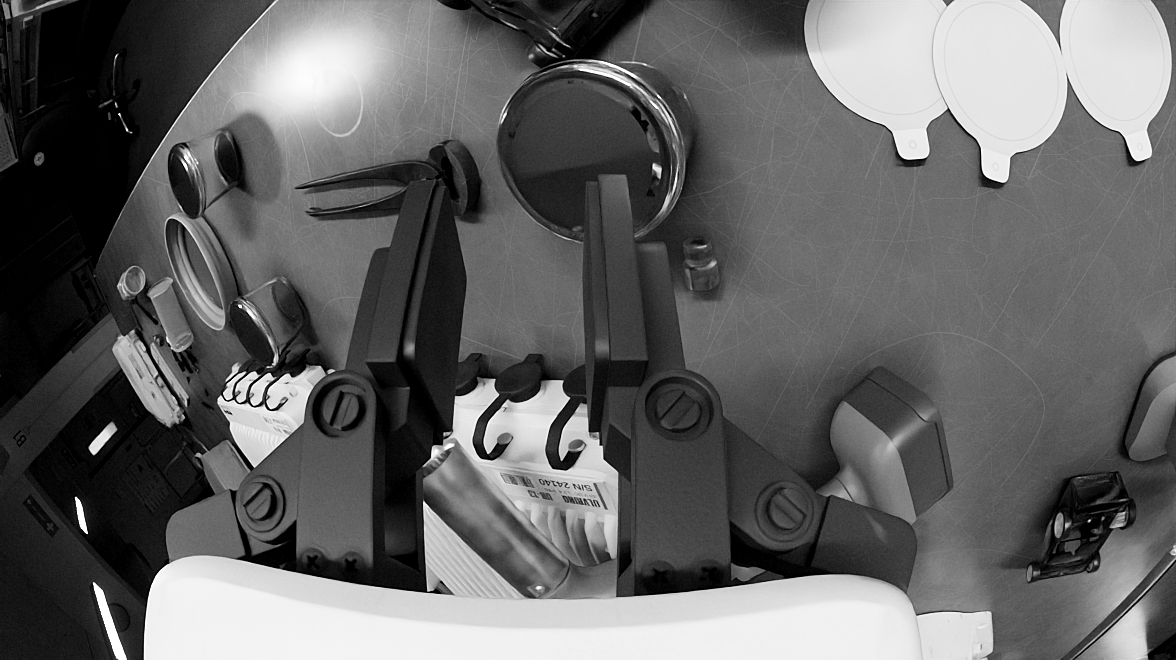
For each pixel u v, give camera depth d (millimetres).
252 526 60
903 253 238
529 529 259
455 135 302
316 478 61
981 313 232
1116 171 144
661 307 86
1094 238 170
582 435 329
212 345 706
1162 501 204
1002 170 182
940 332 251
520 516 259
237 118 369
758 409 335
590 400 87
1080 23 116
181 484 6071
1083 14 112
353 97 311
